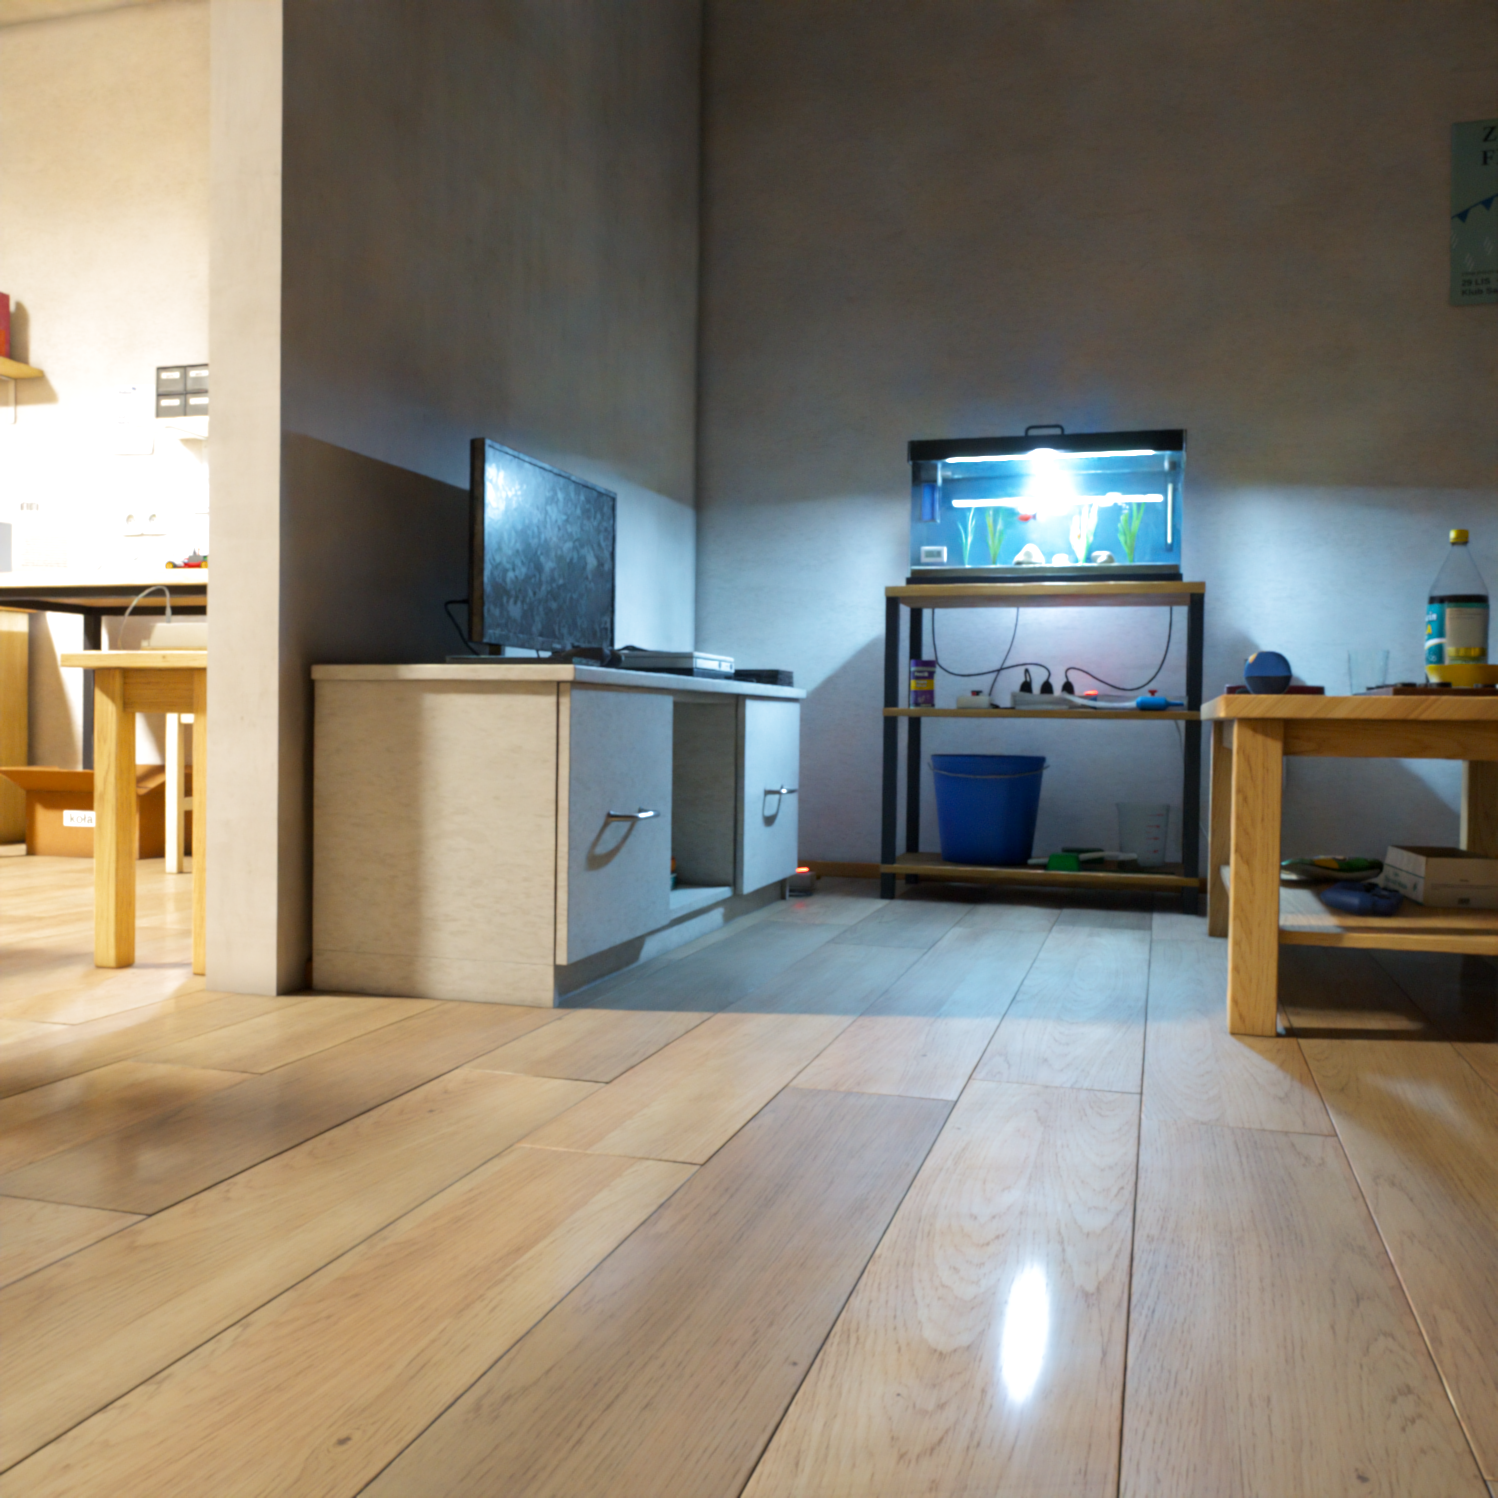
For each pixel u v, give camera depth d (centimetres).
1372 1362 89.9
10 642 428.9
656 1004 199.4
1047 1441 79.4
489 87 258.2
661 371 348.5
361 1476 74.8
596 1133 137.1
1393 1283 102.8
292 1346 90.1
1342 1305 98.8
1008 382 352.1
